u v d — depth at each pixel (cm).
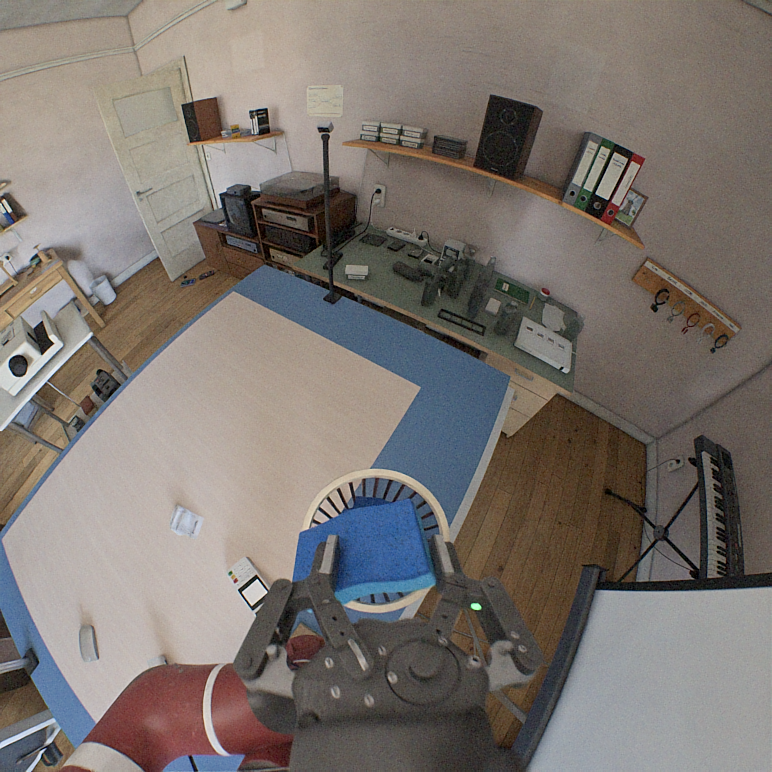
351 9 74.0
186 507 64.7
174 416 80.4
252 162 181.8
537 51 63.8
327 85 114.1
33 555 42.2
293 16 82.1
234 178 203.3
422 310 131.2
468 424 88.7
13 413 46.7
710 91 37.4
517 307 140.6
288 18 83.4
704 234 74.7
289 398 88.9
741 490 76.4
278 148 162.9
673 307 102.8
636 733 18.4
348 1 70.6
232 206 171.4
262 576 56.3
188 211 222.8
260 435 80.6
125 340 199.4
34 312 161.4
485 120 82.6
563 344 122.7
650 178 76.6
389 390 93.6
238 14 83.9
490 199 131.1
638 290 115.8
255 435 80.4
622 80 55.3
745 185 49.5
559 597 116.4
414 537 16.6
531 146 92.4
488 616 11.7
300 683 7.0
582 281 134.2
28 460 120.6
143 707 14.7
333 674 7.6
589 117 74.4
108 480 63.7
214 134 155.8
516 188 118.9
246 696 19.9
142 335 204.1
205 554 58.3
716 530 66.3
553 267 139.3
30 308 155.9
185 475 70.0
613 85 58.8
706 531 68.8
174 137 163.4
